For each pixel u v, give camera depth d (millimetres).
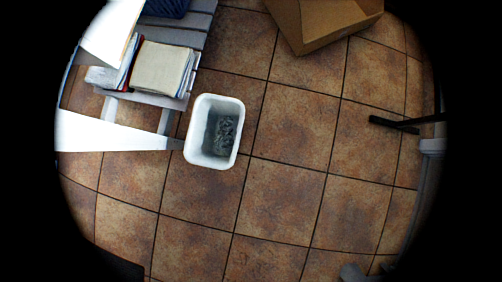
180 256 923
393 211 934
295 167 955
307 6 1010
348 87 983
